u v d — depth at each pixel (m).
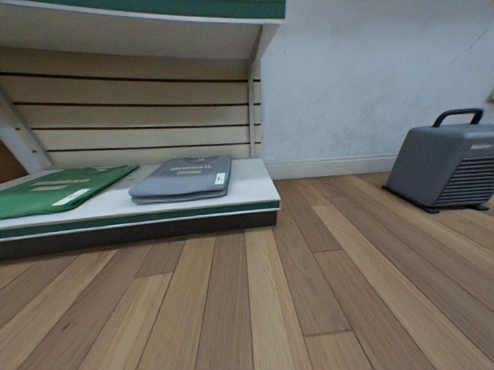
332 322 0.275
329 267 0.358
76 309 0.310
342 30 0.550
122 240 0.432
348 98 0.645
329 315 0.283
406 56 0.608
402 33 0.576
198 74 0.542
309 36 0.545
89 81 0.524
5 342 0.280
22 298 0.336
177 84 0.548
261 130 0.659
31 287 0.353
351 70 0.604
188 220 0.430
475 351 0.254
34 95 0.528
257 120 0.627
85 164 0.631
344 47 0.571
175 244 0.426
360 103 0.660
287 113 0.642
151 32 0.339
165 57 0.515
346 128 0.699
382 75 0.625
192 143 0.638
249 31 0.334
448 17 0.575
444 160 0.465
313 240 0.424
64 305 0.318
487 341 0.263
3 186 0.511
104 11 0.252
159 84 0.543
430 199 0.507
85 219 0.354
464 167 0.454
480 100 0.716
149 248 0.419
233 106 0.595
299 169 0.747
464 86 0.682
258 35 0.332
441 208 0.542
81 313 0.304
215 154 0.668
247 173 0.549
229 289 0.321
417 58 0.616
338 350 0.248
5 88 0.516
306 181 0.734
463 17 0.581
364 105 0.665
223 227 0.455
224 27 0.315
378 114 0.689
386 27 0.563
